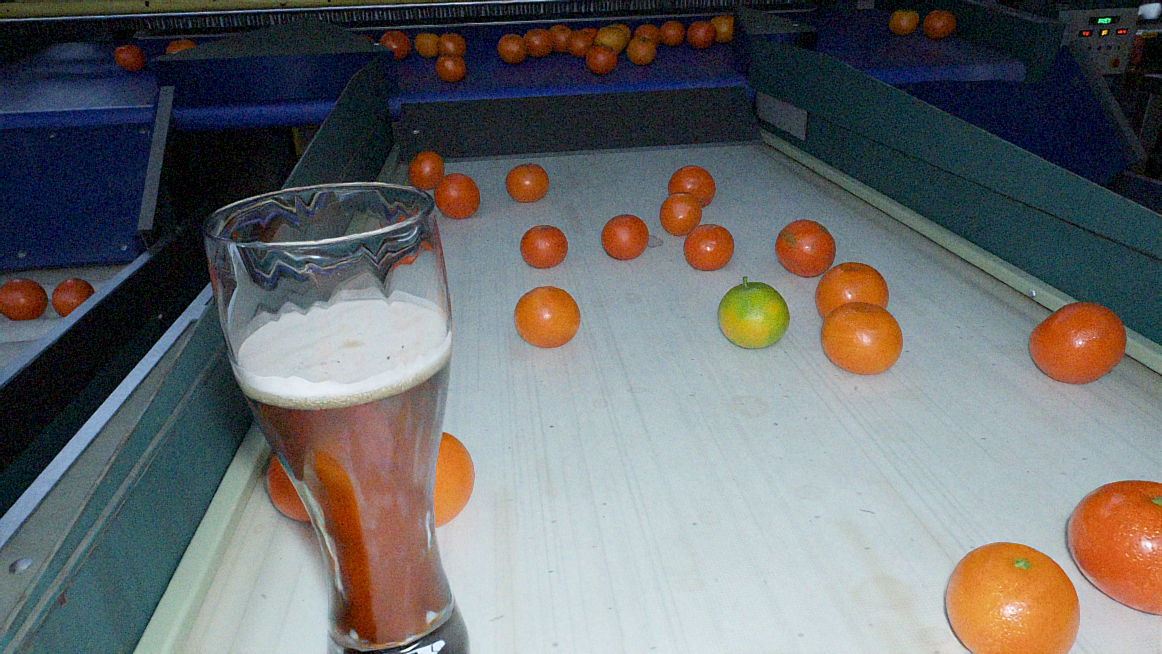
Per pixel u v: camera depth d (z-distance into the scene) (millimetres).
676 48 1664
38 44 1784
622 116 1373
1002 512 441
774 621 373
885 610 377
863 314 575
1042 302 686
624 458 501
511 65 1557
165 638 354
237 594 402
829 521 438
